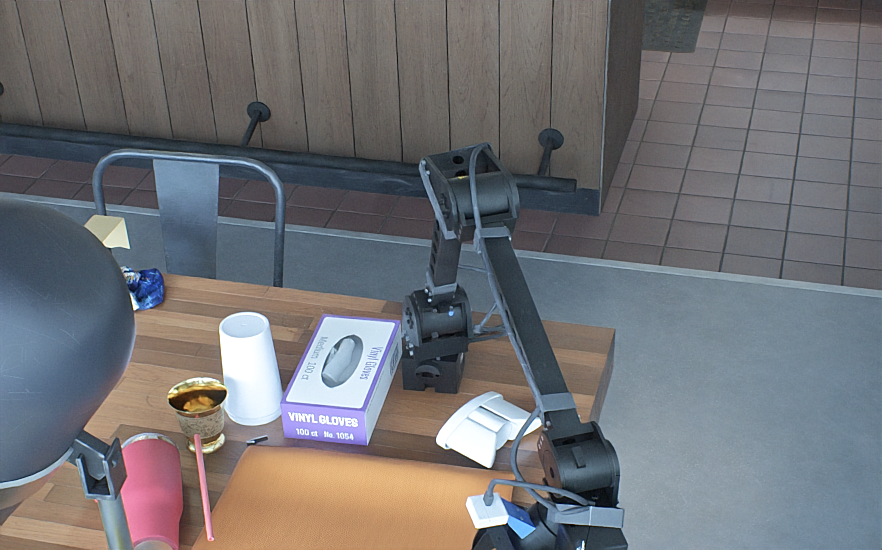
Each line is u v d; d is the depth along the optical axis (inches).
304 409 80.33
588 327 90.60
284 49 155.94
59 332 47.93
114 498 55.34
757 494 119.04
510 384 85.70
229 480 78.62
